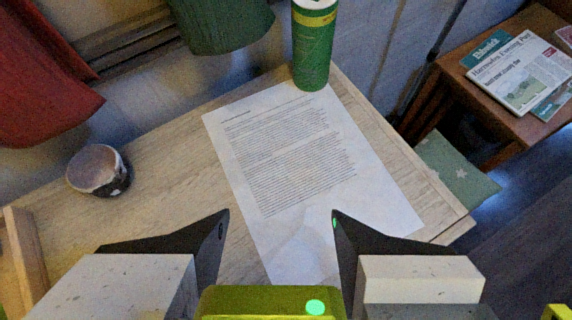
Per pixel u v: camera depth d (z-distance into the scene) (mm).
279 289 72
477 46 931
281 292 71
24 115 298
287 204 460
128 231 450
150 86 479
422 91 1053
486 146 1120
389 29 737
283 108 534
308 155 493
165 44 413
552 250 1172
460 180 904
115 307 81
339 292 76
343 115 524
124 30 371
